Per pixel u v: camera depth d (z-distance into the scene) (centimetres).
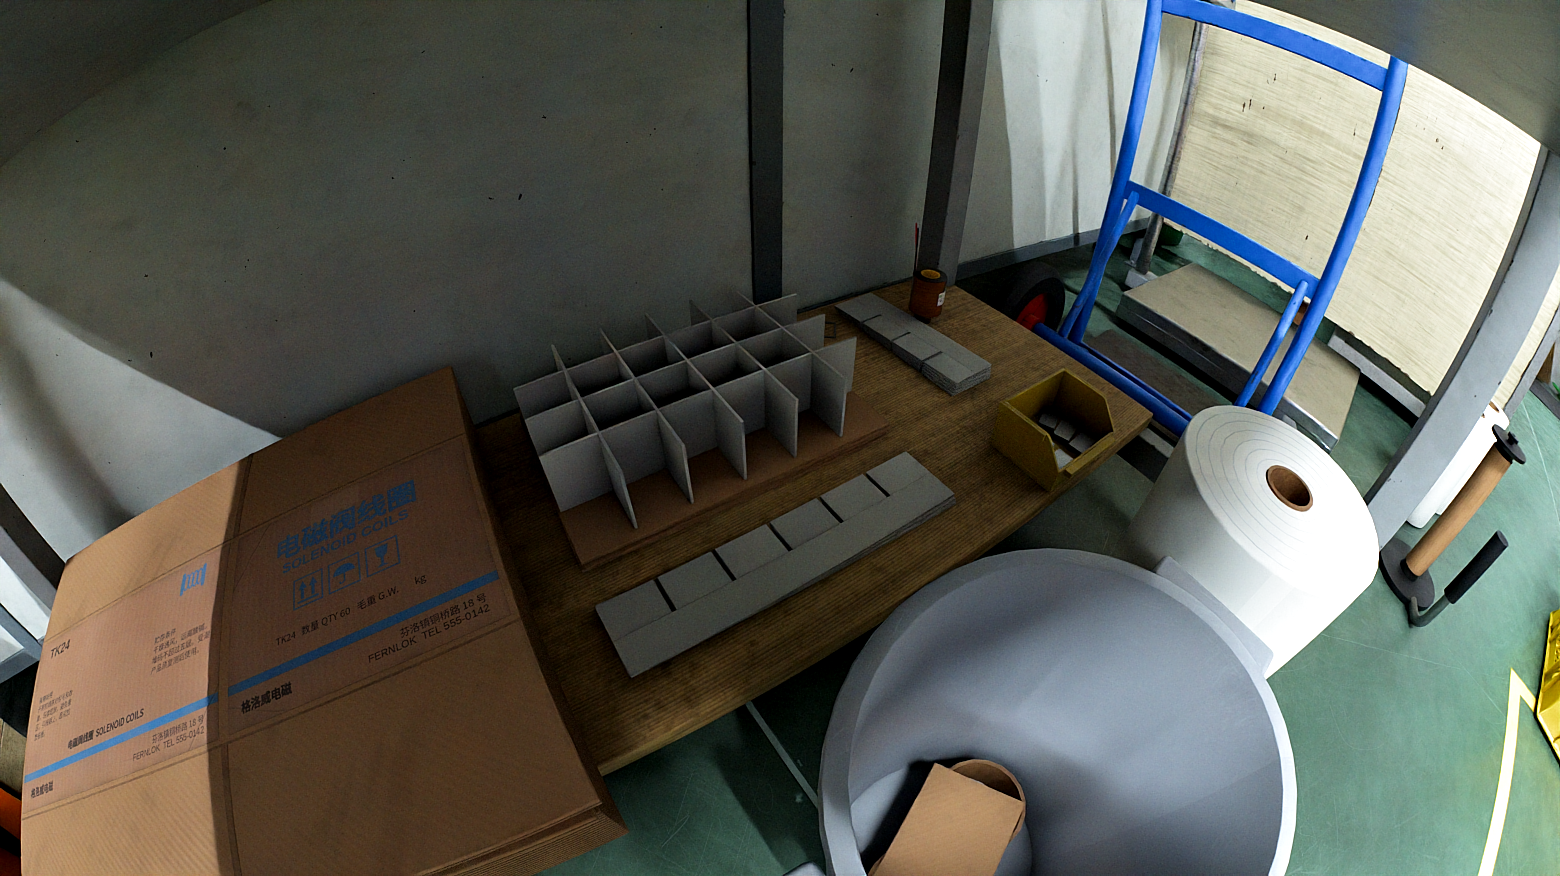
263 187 30.6
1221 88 92.6
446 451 37.3
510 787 21.0
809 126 57.6
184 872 12.3
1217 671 22.2
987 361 60.0
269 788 17.9
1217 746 21.4
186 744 17.9
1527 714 27.6
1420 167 57.6
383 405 41.5
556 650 34.7
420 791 20.0
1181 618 23.9
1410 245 66.8
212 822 15.2
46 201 15.4
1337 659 46.4
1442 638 43.7
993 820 36.1
